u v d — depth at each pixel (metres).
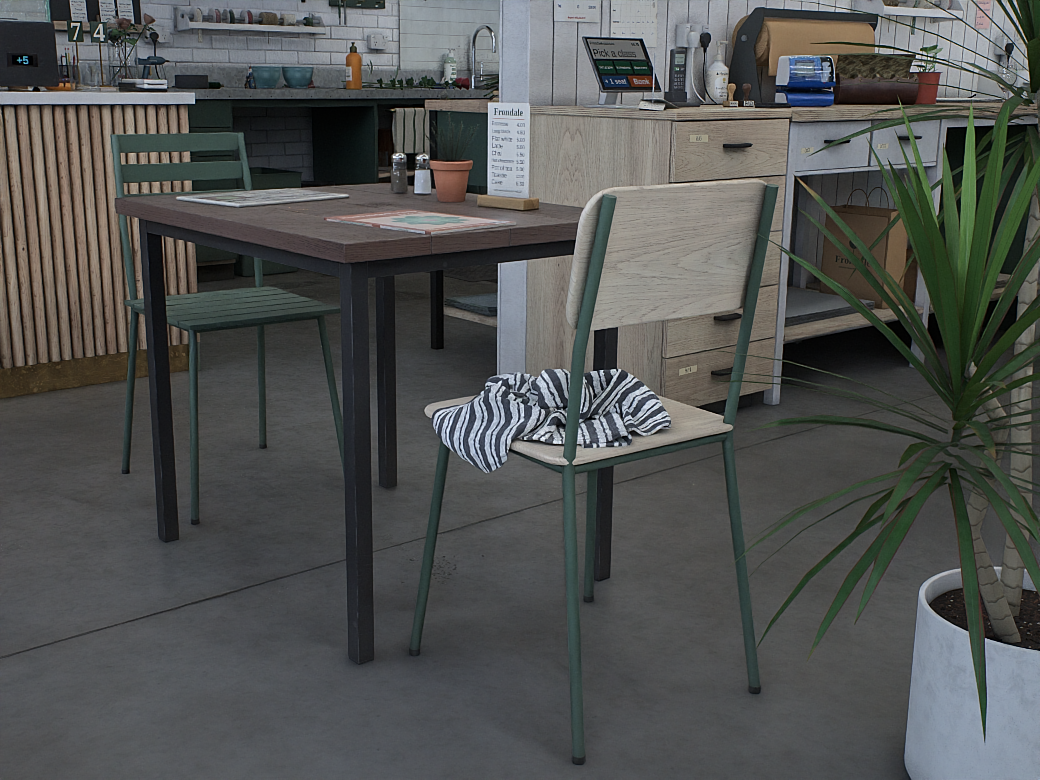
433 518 2.142
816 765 1.884
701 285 1.895
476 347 4.694
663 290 1.850
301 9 6.729
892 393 4.084
